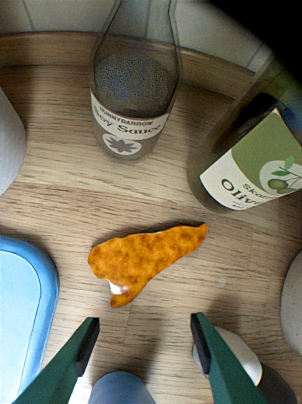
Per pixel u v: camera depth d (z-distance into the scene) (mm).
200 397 217
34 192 236
